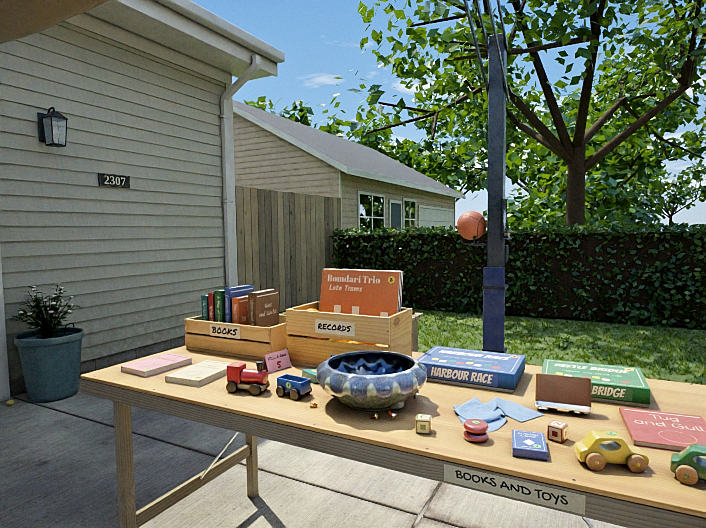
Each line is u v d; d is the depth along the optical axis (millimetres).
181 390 1363
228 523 1923
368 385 1102
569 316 6146
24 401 3364
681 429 1028
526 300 6386
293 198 7003
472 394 1301
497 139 3668
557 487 852
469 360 1443
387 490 2156
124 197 4241
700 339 4913
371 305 1640
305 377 1446
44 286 3650
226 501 2082
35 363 3271
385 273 1630
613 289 5885
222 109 5250
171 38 4399
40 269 3609
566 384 1159
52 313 3421
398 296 1598
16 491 2178
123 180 4205
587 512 831
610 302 5911
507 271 6468
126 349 4289
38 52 3567
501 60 3422
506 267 6481
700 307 5474
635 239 5737
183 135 4825
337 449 1072
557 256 6136
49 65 3632
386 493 2131
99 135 4024
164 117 4614
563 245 6064
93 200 3990
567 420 1115
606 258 5899
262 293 1760
